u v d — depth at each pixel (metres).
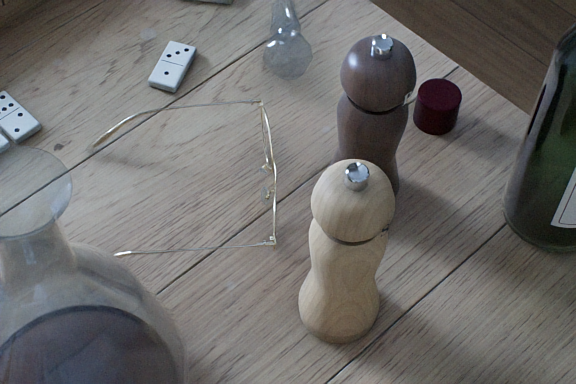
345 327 0.669
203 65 0.830
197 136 0.786
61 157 0.770
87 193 0.751
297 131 0.792
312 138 0.788
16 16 0.851
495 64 1.877
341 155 0.711
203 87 0.816
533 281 0.719
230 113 0.801
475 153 0.785
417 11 1.952
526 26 1.937
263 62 0.834
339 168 0.584
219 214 0.744
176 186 0.757
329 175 0.581
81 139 0.781
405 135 0.793
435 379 0.672
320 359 0.678
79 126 0.788
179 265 0.717
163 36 0.847
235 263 0.720
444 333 0.692
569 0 1.983
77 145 0.777
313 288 0.660
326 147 0.784
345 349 0.683
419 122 0.792
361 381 0.670
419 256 0.728
